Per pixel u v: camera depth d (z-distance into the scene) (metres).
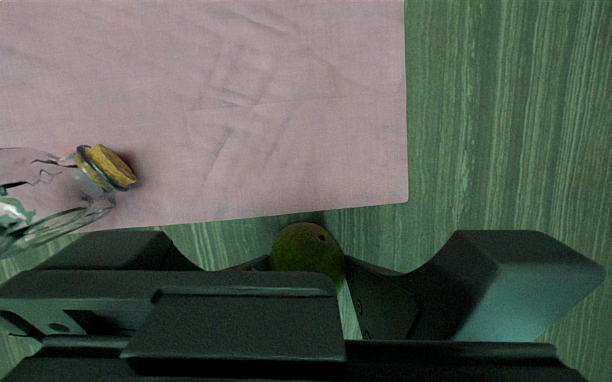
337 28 0.146
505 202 0.172
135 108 0.150
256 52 0.147
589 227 0.178
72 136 0.152
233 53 0.147
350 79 0.152
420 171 0.165
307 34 0.146
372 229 0.172
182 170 0.158
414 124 0.159
